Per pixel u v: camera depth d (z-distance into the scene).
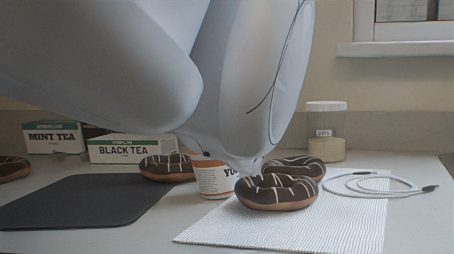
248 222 0.475
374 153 0.888
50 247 0.420
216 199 0.575
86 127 0.870
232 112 0.128
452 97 0.883
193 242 0.423
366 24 0.916
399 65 0.880
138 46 0.067
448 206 0.535
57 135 0.886
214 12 0.122
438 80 0.877
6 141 1.070
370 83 0.900
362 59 0.888
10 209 0.528
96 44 0.062
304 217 0.489
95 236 0.448
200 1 0.091
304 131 0.938
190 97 0.088
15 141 1.066
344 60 0.894
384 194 0.572
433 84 0.881
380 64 0.885
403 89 0.893
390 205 0.541
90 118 0.101
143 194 0.588
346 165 0.776
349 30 0.874
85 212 0.514
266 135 0.144
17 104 1.053
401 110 0.908
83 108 0.088
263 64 0.123
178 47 0.076
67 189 0.618
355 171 0.714
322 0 0.864
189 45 0.094
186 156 0.708
